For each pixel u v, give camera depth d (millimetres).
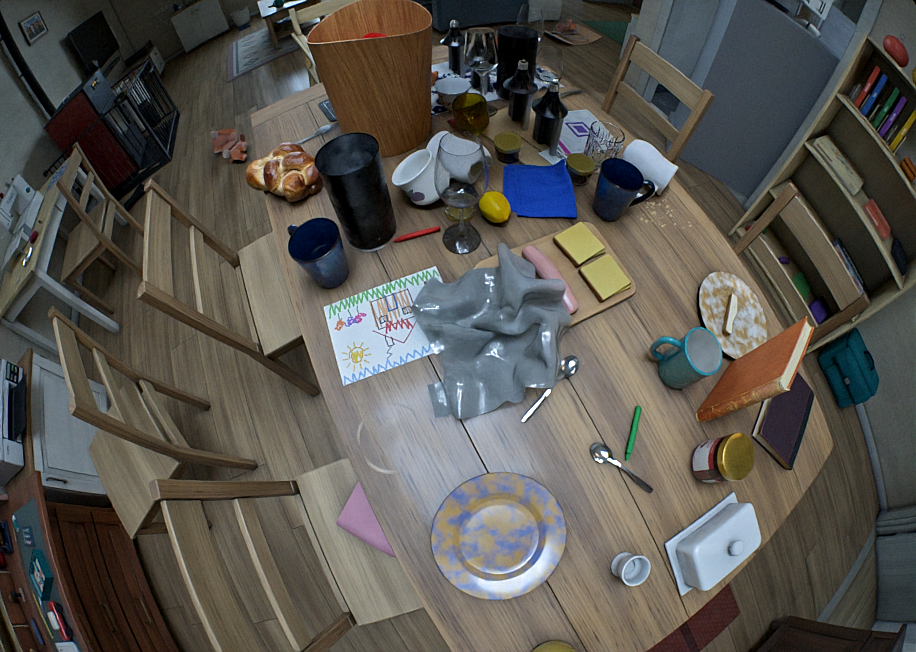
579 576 455
